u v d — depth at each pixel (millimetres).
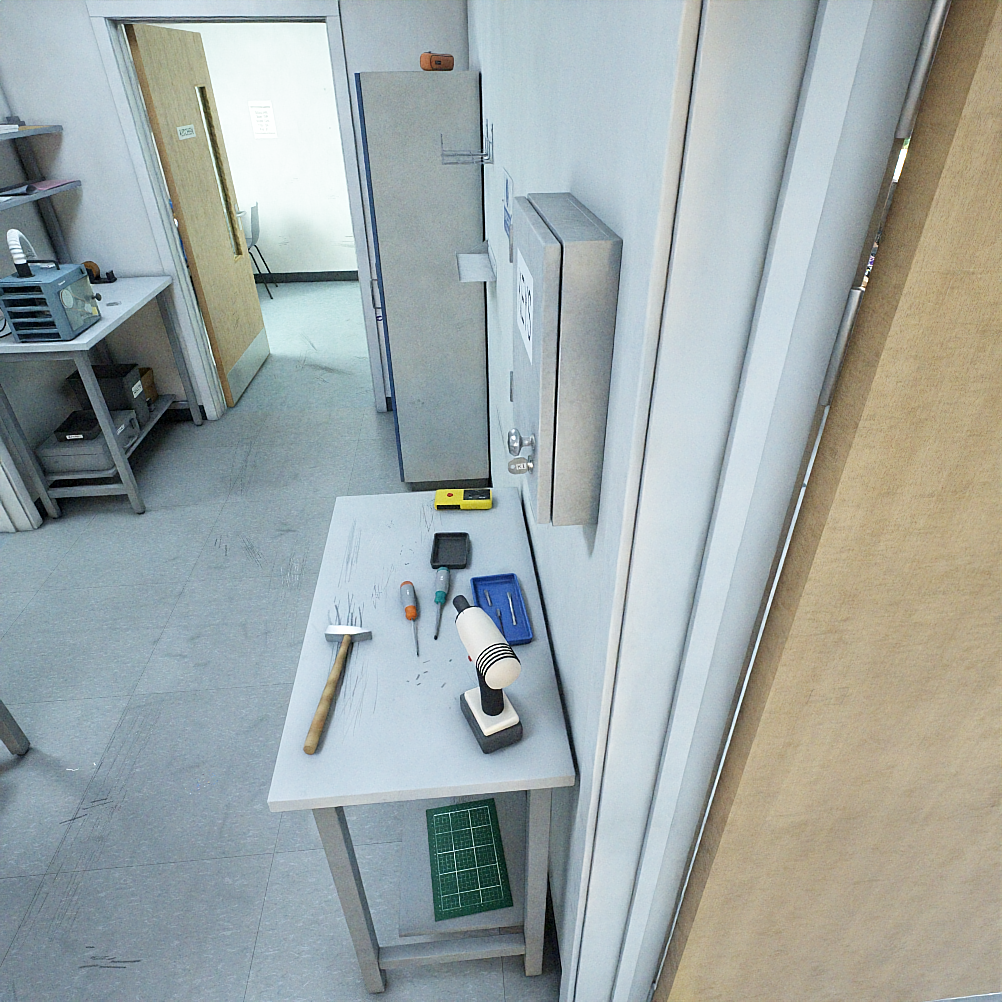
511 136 1523
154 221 3390
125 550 2939
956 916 1092
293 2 2945
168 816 1883
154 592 2699
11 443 2958
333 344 5148
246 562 2859
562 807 1302
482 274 2279
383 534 1593
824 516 585
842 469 554
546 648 1274
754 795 826
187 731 2126
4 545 2978
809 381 560
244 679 2307
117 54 3007
